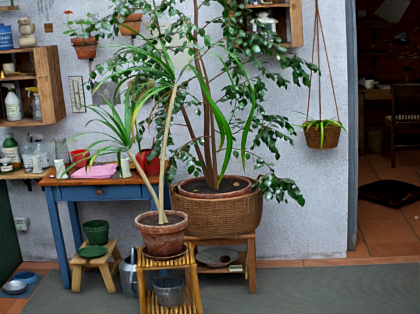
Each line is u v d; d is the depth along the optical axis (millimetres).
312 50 3175
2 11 3290
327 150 3427
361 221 4212
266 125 3404
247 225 3141
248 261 3185
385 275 3356
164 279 2930
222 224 3080
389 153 5947
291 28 2994
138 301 3218
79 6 3256
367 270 3437
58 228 3266
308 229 3593
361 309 2996
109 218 3658
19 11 3285
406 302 3027
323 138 3216
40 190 3629
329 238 3603
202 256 3394
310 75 3195
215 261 3379
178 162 3511
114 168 3325
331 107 3345
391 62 6160
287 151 3445
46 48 3162
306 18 3196
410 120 5302
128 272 3212
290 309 3050
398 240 3841
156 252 2747
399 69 6177
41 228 3713
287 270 3509
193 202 3065
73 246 3738
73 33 3241
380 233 3976
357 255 3660
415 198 4477
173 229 2682
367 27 5783
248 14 3212
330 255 3639
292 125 3394
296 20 2996
